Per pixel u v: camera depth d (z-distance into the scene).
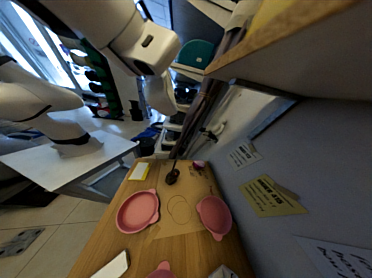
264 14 0.074
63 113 2.081
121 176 1.031
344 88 0.103
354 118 0.141
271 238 0.217
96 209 0.745
